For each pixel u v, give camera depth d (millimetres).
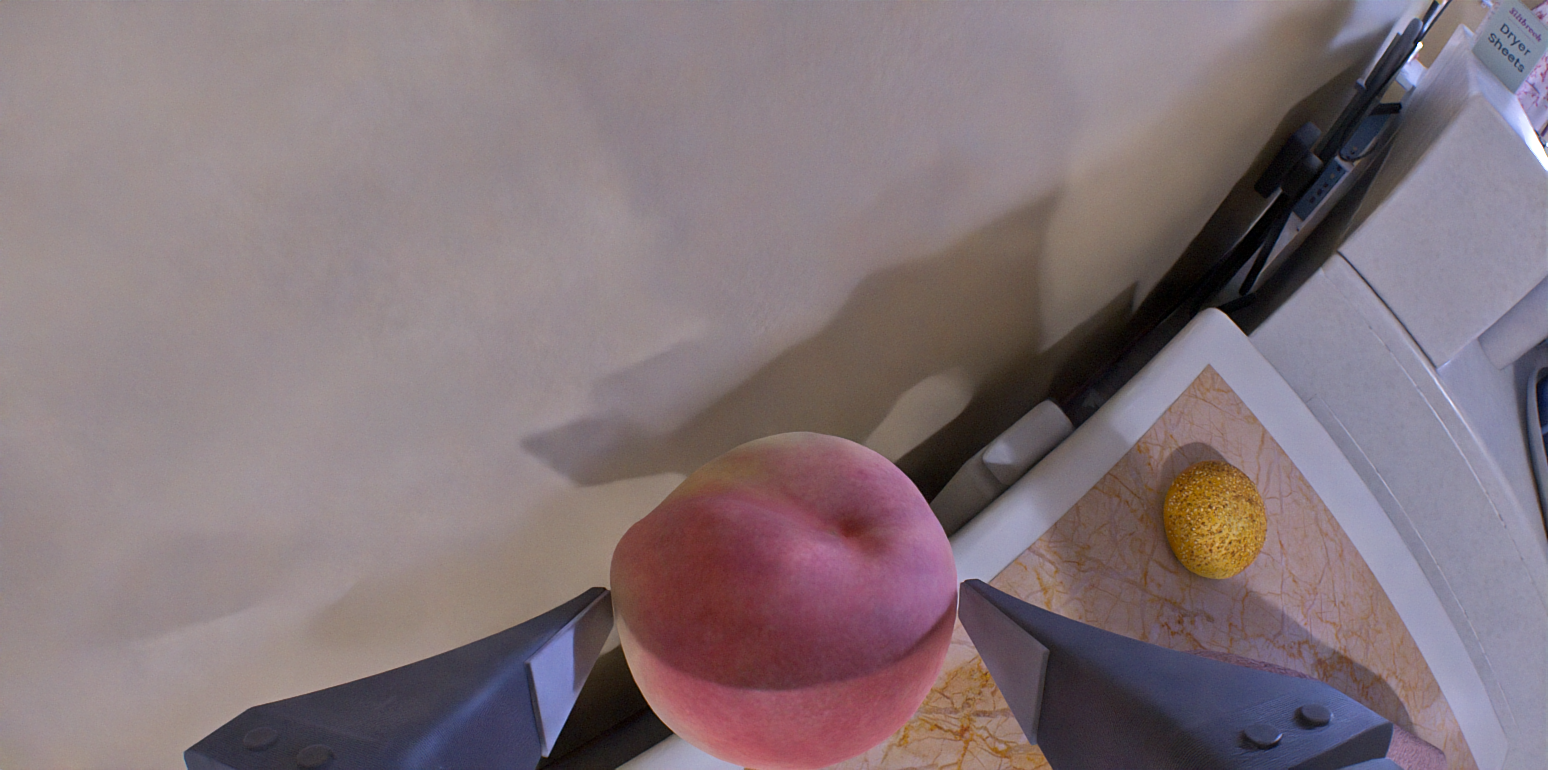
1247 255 1317
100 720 79
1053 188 215
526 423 129
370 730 50
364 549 121
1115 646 77
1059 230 262
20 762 54
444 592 165
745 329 159
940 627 112
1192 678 61
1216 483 279
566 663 95
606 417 149
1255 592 282
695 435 192
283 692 142
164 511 70
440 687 65
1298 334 406
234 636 106
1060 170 205
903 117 125
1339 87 649
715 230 119
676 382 158
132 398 54
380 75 54
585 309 113
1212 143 332
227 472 77
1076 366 822
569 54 69
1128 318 816
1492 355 308
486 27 59
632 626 110
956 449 642
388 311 81
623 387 144
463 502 136
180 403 62
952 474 842
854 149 125
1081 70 153
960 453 698
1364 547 296
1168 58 182
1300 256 642
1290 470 322
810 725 98
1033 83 144
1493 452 265
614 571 122
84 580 60
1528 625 237
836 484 121
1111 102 183
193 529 78
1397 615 270
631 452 173
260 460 81
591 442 154
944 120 135
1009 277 269
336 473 98
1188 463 321
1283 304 409
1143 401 341
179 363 58
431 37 55
